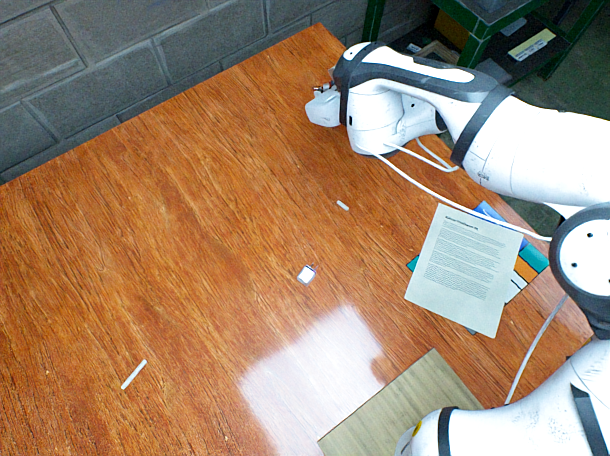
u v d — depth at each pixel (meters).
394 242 1.023
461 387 0.878
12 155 1.245
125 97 1.333
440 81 0.521
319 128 1.163
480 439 0.484
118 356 0.912
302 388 0.886
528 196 0.487
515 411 0.483
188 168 1.108
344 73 0.606
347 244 1.020
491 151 0.491
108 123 1.369
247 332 0.933
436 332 0.934
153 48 1.259
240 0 1.317
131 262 1.000
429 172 1.105
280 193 1.078
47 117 1.220
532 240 1.026
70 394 0.880
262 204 1.065
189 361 0.908
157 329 0.936
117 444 0.842
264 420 0.860
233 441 0.844
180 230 1.035
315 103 0.815
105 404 0.872
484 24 1.293
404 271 0.992
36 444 0.841
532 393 0.484
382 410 0.860
